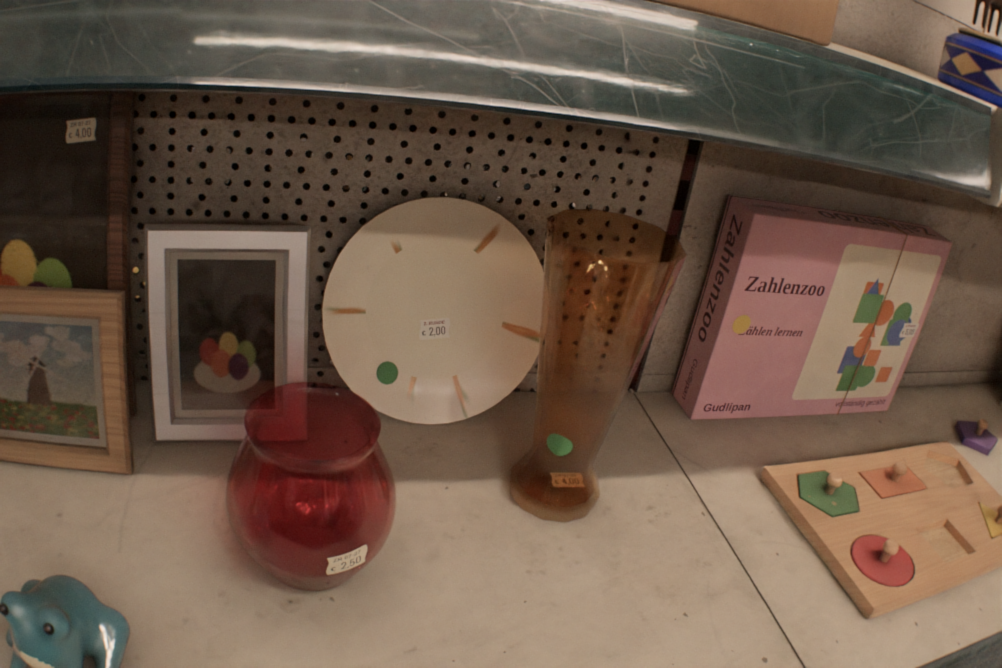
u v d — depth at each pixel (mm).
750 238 593
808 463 609
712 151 606
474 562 473
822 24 297
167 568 411
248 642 378
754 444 648
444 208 570
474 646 409
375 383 588
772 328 643
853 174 649
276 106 512
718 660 419
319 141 532
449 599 440
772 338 648
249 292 516
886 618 458
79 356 451
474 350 609
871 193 664
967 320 785
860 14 574
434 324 596
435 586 448
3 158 447
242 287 514
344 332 573
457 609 434
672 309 671
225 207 537
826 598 476
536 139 569
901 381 799
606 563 490
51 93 440
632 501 554
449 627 420
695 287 666
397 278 581
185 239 485
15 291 423
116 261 491
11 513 407
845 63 265
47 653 286
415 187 565
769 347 652
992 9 481
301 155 533
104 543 414
